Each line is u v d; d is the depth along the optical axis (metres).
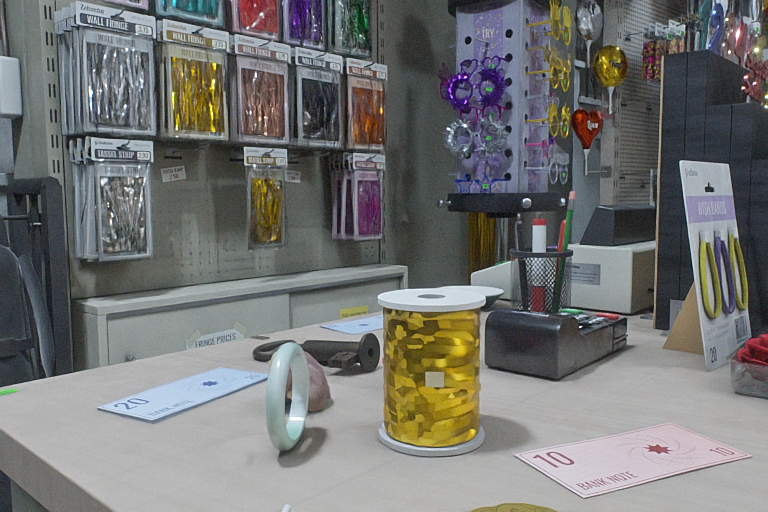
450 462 0.414
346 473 0.399
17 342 1.117
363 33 1.736
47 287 1.191
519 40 1.831
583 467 0.402
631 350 0.705
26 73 1.322
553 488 0.376
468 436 0.434
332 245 1.866
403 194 2.204
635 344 0.733
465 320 0.424
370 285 1.847
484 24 1.890
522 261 0.841
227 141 1.524
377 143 1.804
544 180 2.014
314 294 1.692
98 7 1.223
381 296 0.451
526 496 0.367
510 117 1.866
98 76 1.227
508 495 0.368
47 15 1.266
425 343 0.419
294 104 1.611
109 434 0.468
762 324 0.730
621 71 2.120
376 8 1.943
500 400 0.538
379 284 1.875
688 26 2.203
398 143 2.170
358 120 1.739
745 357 0.549
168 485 0.384
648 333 0.790
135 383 0.596
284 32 1.581
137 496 0.371
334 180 1.797
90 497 0.376
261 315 1.550
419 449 0.423
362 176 1.768
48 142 1.281
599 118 2.209
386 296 0.451
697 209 0.638
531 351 0.600
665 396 0.545
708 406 0.518
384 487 0.379
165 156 1.466
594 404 0.526
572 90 2.630
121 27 1.257
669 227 0.792
